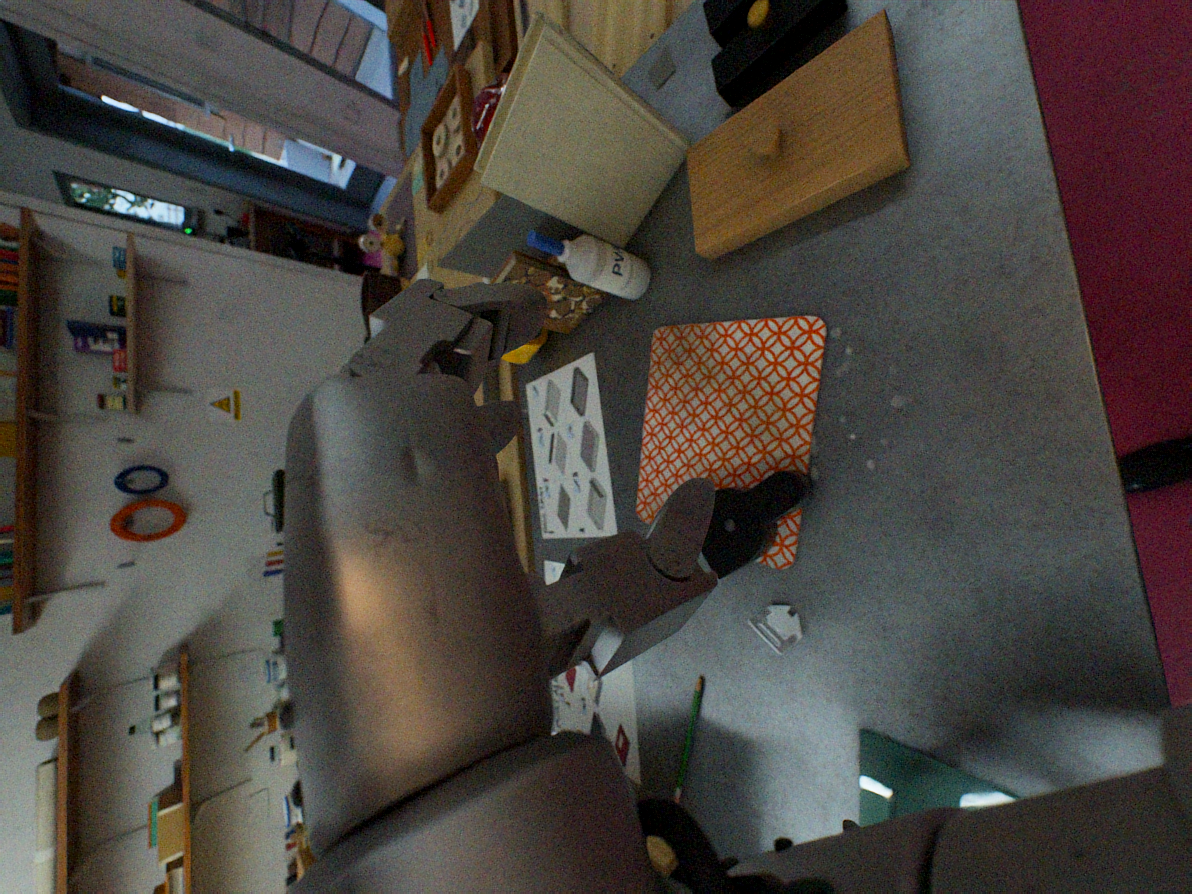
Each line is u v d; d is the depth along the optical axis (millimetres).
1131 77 820
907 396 351
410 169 1191
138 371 2121
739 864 80
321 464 70
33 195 3366
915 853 55
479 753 61
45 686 1802
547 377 700
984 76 315
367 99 3133
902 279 353
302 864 1957
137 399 2106
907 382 351
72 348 1982
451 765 59
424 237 1128
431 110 1003
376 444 76
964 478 326
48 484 1880
